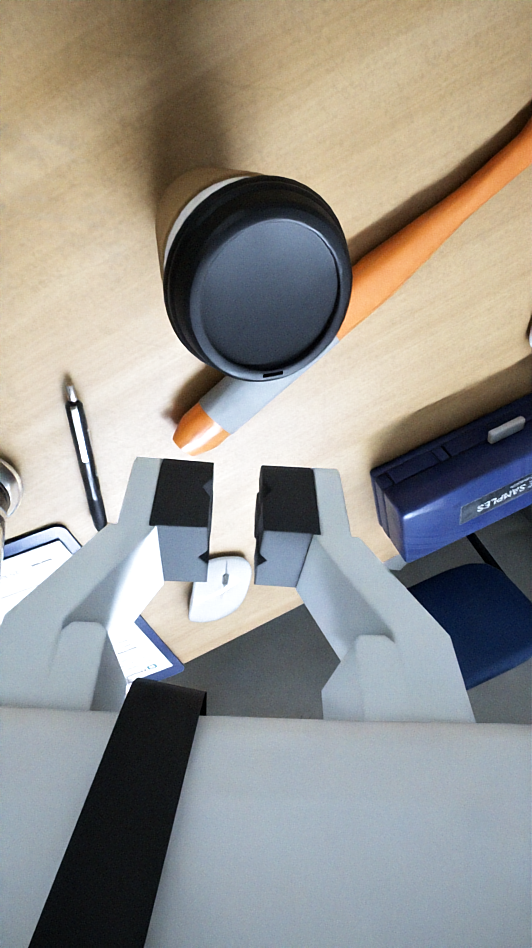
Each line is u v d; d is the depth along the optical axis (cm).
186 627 48.2
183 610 45.6
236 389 26.5
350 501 41.5
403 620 6.0
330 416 33.2
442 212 23.5
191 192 14.4
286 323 14.8
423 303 28.7
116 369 25.4
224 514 37.1
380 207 23.6
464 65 20.2
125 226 20.6
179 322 14.3
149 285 22.8
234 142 19.6
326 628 7.7
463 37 19.4
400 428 36.6
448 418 37.6
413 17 18.4
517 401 38.3
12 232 19.3
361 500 41.9
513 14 19.3
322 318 15.1
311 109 19.6
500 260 28.2
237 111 18.8
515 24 19.6
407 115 20.9
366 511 43.5
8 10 14.8
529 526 144.4
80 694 5.0
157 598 42.6
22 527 31.3
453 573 101.1
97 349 24.2
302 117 19.7
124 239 20.9
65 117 17.3
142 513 7.0
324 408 32.4
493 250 27.6
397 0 17.8
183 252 13.0
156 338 24.8
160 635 47.7
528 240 27.8
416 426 37.0
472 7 18.7
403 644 5.7
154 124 18.3
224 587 41.4
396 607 6.1
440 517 37.3
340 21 17.8
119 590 6.7
